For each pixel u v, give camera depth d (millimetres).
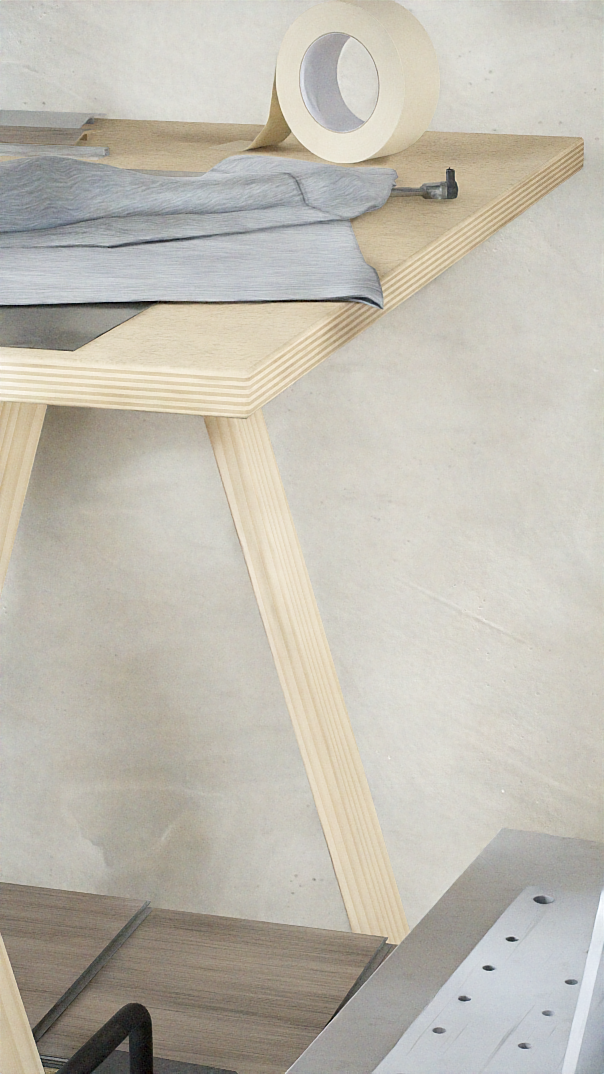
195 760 1728
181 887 1756
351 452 1639
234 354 1021
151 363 1008
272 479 1578
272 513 1568
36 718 1754
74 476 1698
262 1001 1511
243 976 1541
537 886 1238
